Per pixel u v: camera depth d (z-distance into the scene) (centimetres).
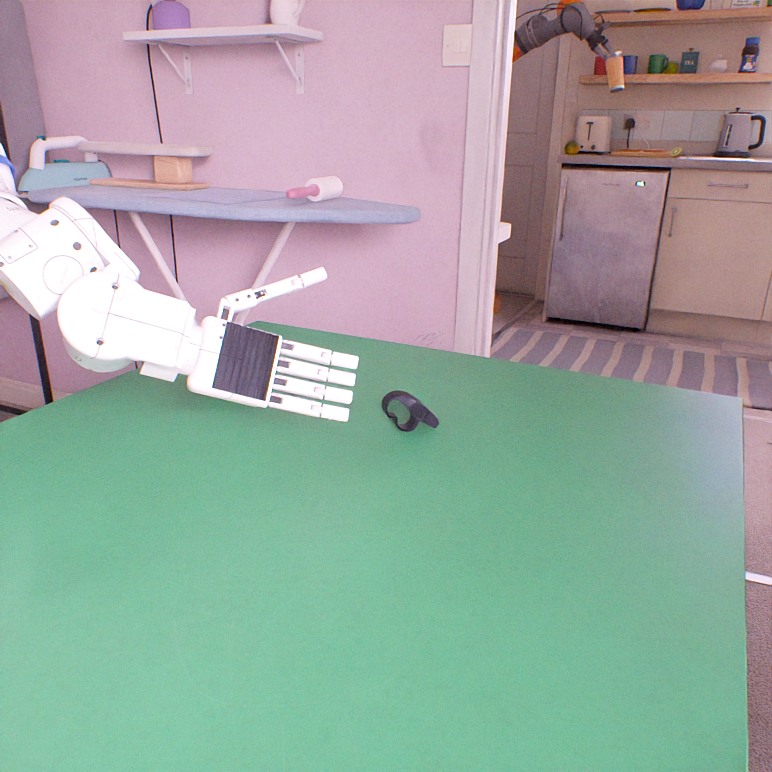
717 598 53.8
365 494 68.0
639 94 378.6
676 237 347.1
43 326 247.7
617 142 389.3
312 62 171.2
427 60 159.1
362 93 168.3
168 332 63.6
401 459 75.2
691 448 78.9
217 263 204.6
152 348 62.8
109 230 218.8
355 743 40.8
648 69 361.6
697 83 356.9
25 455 74.7
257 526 62.4
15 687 44.4
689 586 55.2
